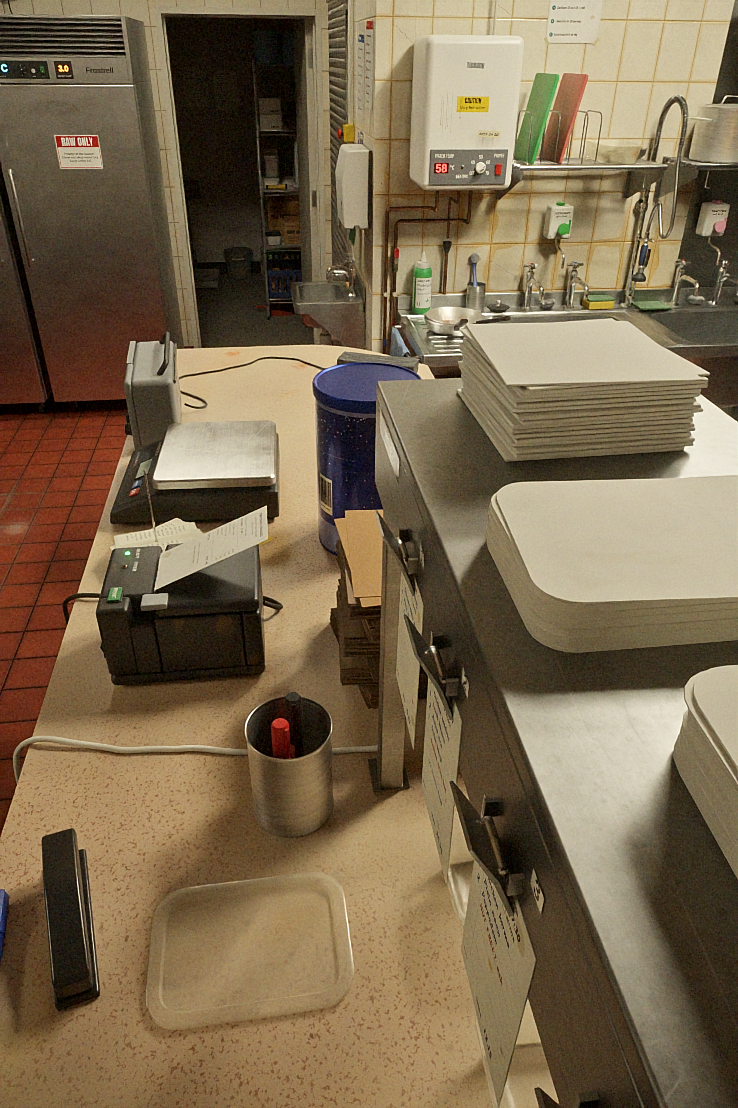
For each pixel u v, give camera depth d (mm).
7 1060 602
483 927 354
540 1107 209
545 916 264
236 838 773
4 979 654
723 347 3077
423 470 467
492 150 2892
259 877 737
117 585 928
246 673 963
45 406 4656
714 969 213
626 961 215
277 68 6762
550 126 3066
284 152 7126
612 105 3134
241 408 1707
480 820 310
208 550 934
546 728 289
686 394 474
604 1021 217
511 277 3465
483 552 391
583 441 478
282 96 6882
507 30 2946
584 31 2978
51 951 638
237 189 7245
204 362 1958
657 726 290
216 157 7078
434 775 453
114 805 806
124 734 890
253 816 796
